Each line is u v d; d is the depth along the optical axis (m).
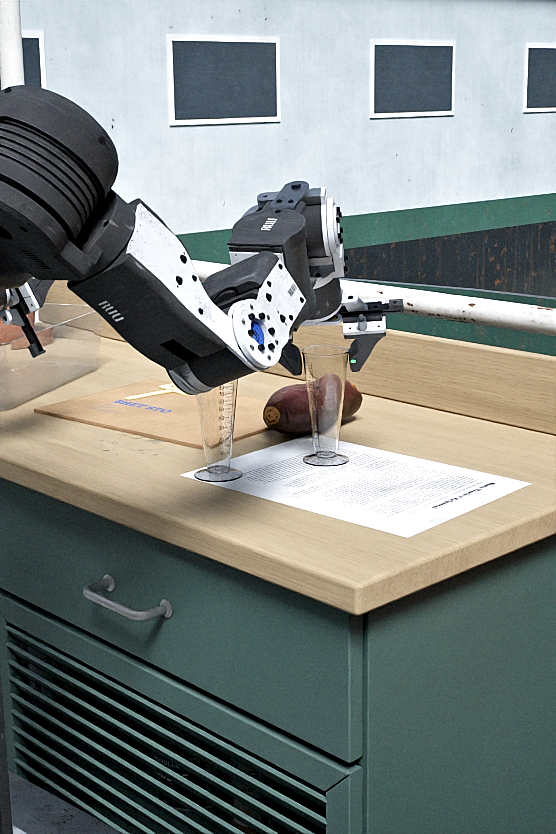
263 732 1.179
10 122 0.866
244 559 1.129
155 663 1.290
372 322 1.280
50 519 1.389
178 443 1.443
